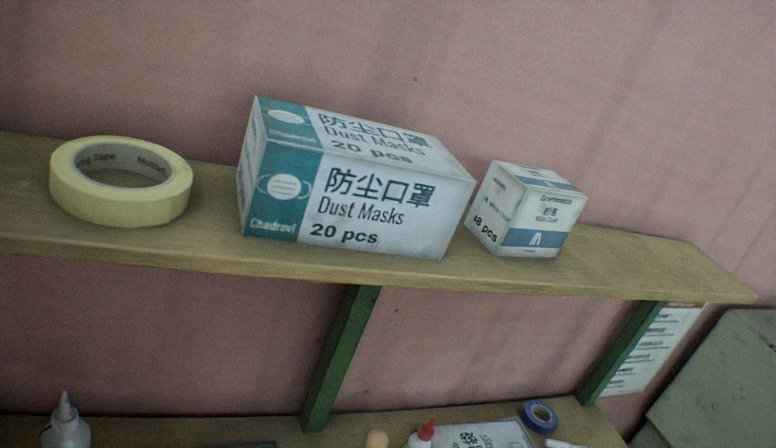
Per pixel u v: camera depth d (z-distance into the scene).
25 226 0.315
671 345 1.092
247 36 0.453
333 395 0.695
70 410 0.468
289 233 0.417
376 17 0.487
